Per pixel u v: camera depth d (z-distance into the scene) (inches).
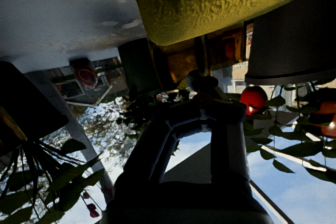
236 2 2.34
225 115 3.63
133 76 11.25
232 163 3.15
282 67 11.34
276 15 10.88
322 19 9.87
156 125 3.77
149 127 3.80
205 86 4.76
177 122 4.00
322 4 9.70
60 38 6.47
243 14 3.04
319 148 13.92
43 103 9.22
